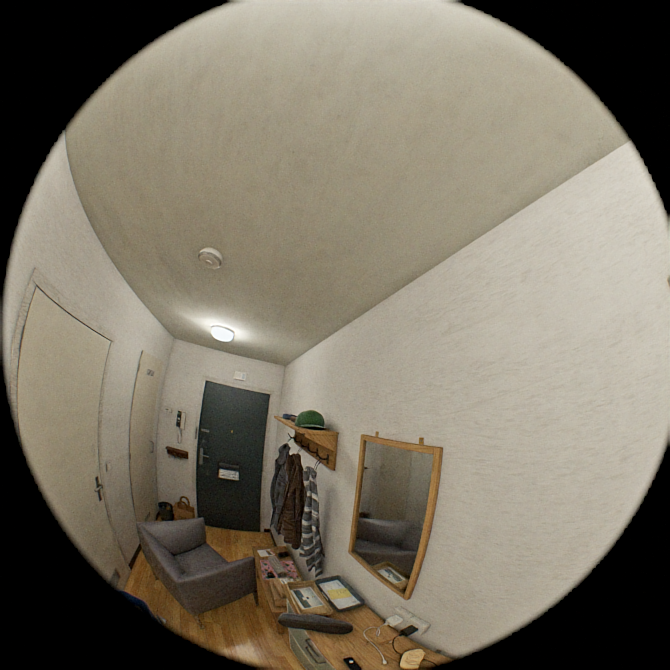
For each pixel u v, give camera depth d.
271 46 0.108
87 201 0.266
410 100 0.229
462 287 0.582
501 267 0.459
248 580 0.640
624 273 0.126
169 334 1.981
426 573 0.312
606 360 0.170
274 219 0.575
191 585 0.294
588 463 0.140
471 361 0.502
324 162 0.397
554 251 0.308
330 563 0.702
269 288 0.965
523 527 0.194
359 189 0.466
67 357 0.367
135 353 1.211
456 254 0.624
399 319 0.844
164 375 1.965
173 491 1.542
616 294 0.153
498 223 0.466
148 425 1.453
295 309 1.157
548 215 0.312
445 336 0.609
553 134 0.146
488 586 0.141
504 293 0.443
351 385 1.065
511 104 0.147
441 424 0.532
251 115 0.264
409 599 0.272
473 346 0.507
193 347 2.283
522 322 0.384
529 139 0.201
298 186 0.465
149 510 1.016
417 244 0.625
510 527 0.222
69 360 0.384
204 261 0.710
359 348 1.087
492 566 0.183
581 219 0.220
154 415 1.664
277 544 1.562
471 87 0.155
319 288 0.937
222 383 2.336
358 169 0.410
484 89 0.146
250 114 0.261
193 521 0.956
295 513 1.096
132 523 0.601
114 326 0.853
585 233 0.217
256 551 1.069
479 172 0.344
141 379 1.327
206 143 0.305
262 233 0.631
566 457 0.195
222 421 2.194
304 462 1.388
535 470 0.248
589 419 0.177
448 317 0.614
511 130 0.206
